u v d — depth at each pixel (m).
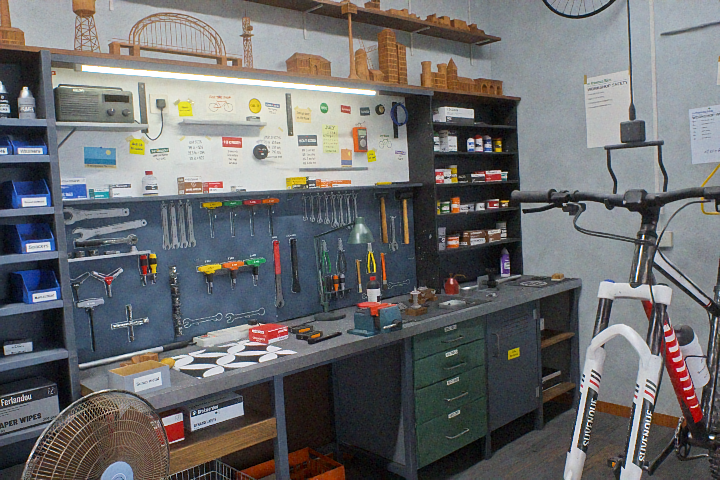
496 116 4.194
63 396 2.322
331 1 3.047
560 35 3.827
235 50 2.881
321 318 3.031
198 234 2.738
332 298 3.267
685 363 1.574
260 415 2.387
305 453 3.035
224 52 2.842
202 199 2.748
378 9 3.348
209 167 2.789
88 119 2.310
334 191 3.264
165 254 2.635
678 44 3.323
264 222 2.972
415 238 3.688
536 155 4.033
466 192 4.052
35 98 2.236
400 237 3.607
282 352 2.454
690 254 3.382
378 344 2.673
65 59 2.153
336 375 3.262
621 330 1.329
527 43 4.002
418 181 3.628
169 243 2.646
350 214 3.342
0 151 1.991
